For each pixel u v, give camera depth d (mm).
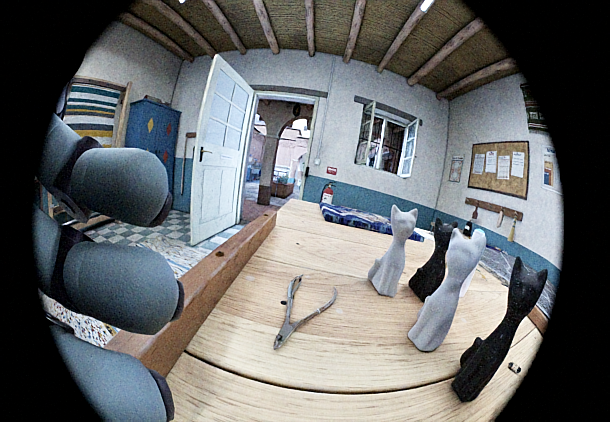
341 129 2320
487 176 1292
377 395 83
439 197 2349
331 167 2469
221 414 60
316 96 2230
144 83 1579
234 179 2481
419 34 987
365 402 79
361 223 542
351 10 1039
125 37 690
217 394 71
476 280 283
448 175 2128
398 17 891
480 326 135
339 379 96
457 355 103
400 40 1165
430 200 2416
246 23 1437
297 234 381
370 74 2035
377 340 134
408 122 2219
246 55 2099
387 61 1661
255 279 197
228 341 111
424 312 128
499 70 509
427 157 2255
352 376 99
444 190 2224
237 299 159
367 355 118
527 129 495
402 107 2112
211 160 1818
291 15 1284
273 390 84
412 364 105
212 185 1971
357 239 428
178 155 2616
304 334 135
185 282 111
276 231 373
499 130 978
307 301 178
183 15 976
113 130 1380
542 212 454
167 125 2148
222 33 1589
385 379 95
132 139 1655
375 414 69
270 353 111
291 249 300
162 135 2114
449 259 114
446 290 115
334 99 2212
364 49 1688
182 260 1492
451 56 1008
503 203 1048
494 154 1131
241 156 2488
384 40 1367
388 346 127
